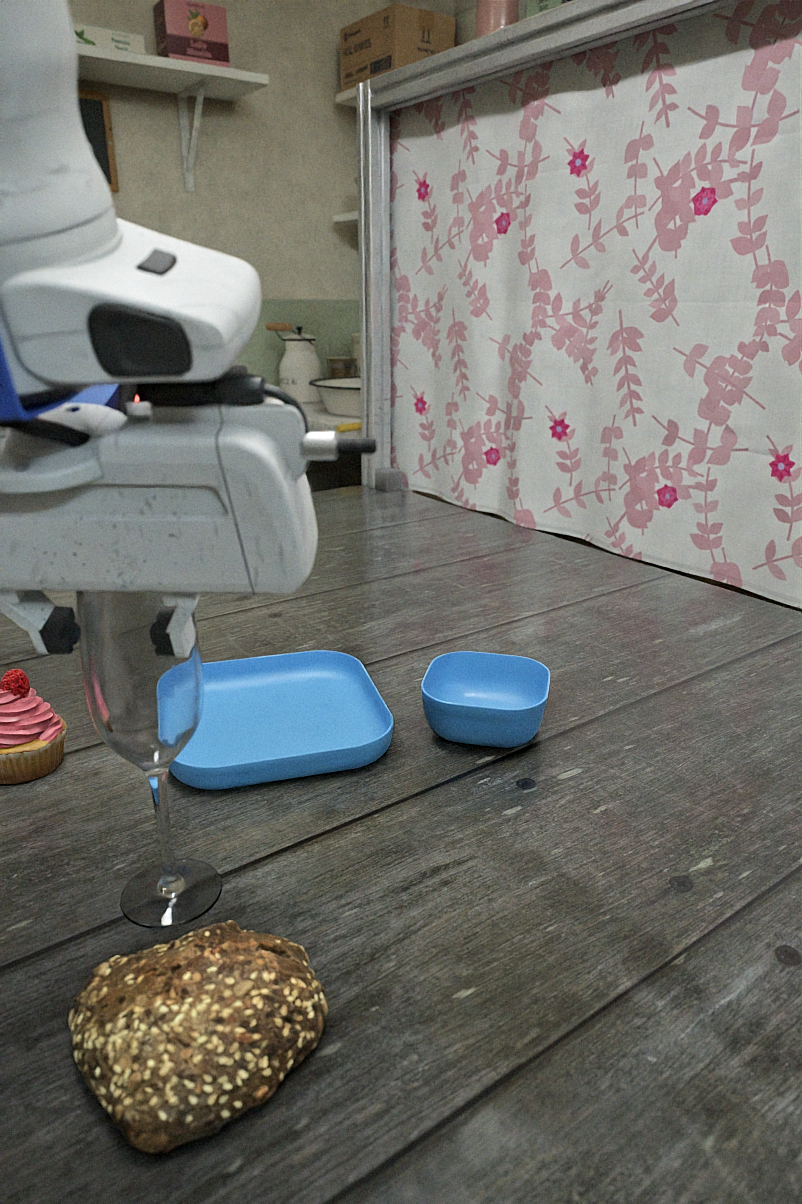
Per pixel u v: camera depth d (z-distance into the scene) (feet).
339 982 1.346
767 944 1.428
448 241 4.162
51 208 0.790
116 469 0.993
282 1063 1.150
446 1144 1.088
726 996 1.321
